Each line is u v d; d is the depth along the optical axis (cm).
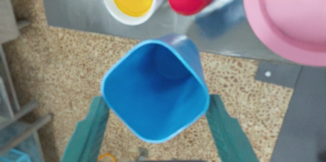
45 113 204.1
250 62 123.5
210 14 30.3
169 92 25.3
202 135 153.1
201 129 151.5
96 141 15.4
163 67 27.5
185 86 25.2
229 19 29.7
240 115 137.6
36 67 185.2
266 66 120.1
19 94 206.8
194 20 31.3
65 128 202.2
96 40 154.0
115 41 148.9
